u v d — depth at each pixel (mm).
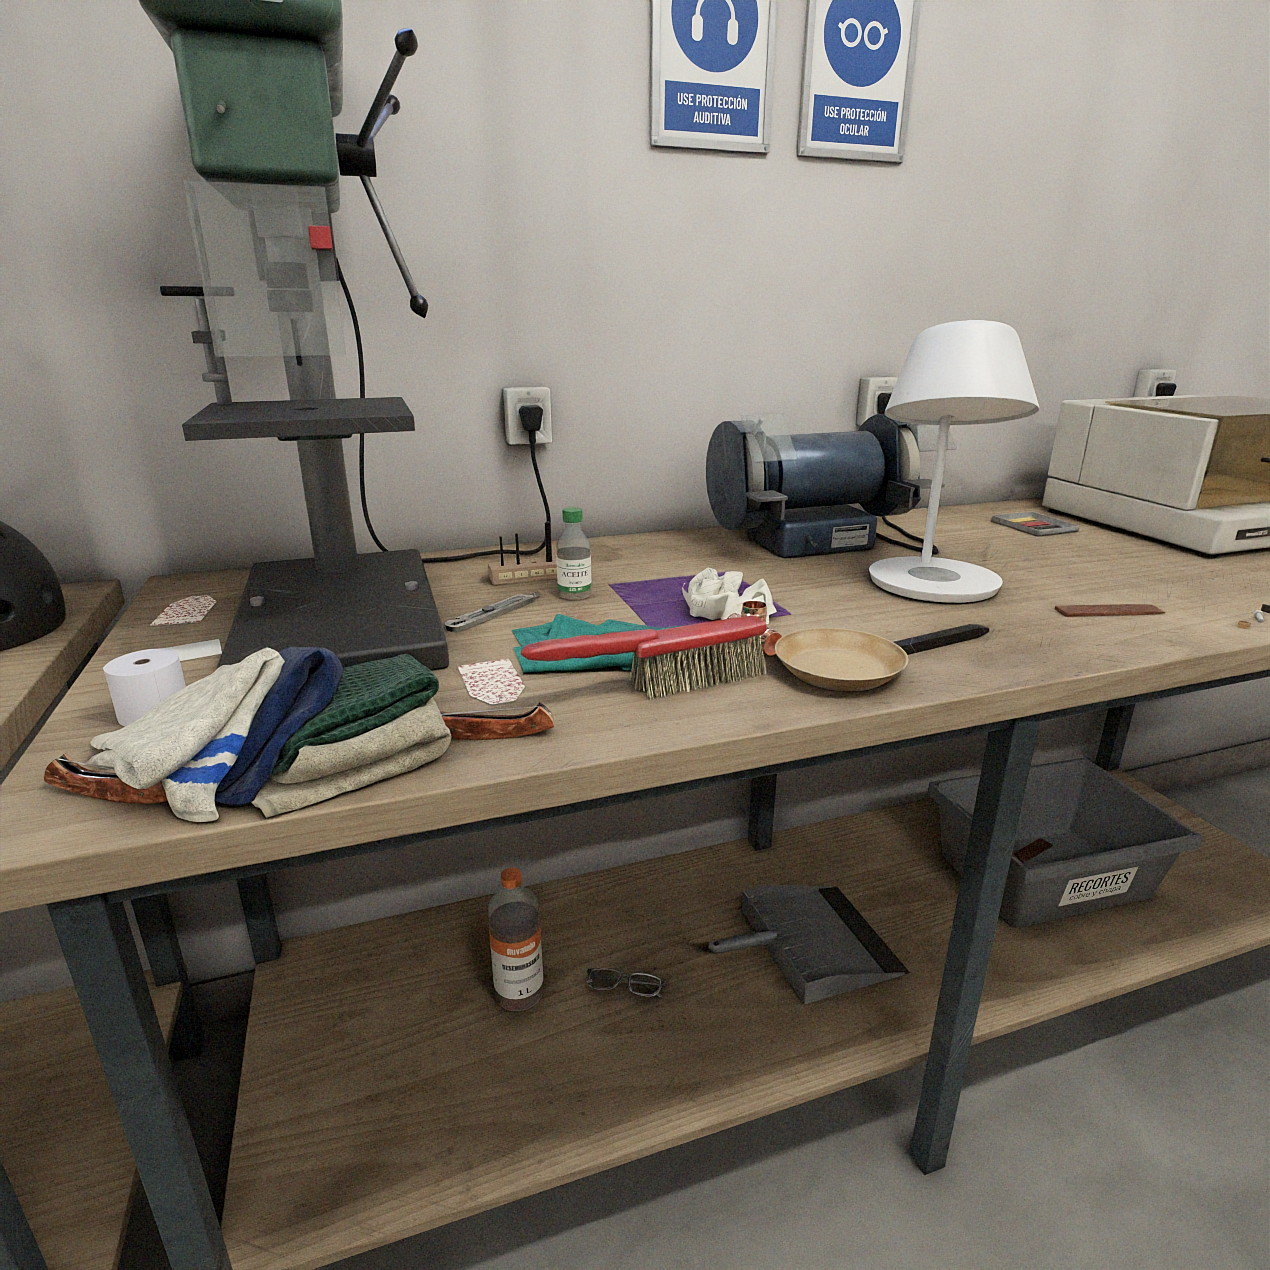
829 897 1607
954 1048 1177
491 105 1165
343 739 693
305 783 680
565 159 1222
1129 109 1503
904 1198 1245
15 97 996
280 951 1477
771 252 1377
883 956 1463
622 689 873
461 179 1186
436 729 711
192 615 1074
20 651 964
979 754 1996
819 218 1383
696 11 1203
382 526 1326
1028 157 1470
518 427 1307
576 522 1104
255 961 1446
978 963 1122
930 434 1614
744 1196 1247
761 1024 1330
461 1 1110
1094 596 1158
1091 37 1428
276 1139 1144
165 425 1174
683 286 1348
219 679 736
